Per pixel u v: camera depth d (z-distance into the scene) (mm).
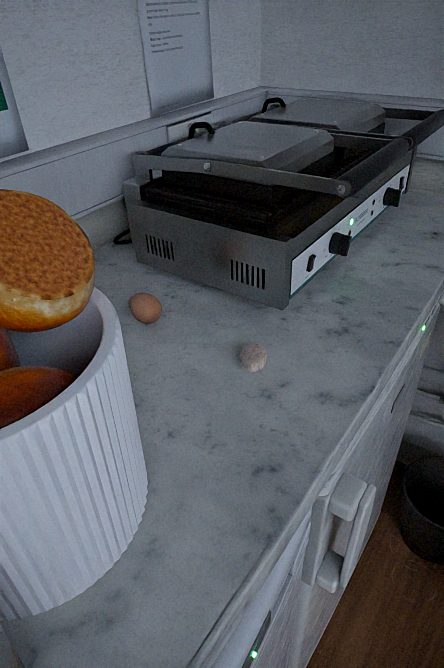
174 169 711
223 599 364
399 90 994
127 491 348
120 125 858
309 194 719
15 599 313
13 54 659
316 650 1103
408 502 1189
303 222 719
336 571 685
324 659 1087
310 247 670
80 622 354
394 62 973
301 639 838
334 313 681
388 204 887
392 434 910
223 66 1039
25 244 297
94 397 274
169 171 728
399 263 797
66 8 700
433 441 1422
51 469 264
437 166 1018
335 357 600
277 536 405
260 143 701
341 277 766
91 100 790
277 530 409
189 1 892
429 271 771
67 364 422
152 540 406
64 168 735
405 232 897
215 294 738
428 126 766
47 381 284
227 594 367
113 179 825
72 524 299
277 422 513
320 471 458
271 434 499
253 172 630
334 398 539
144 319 658
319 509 579
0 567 286
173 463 473
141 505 389
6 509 257
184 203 706
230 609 357
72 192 763
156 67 876
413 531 1228
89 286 318
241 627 393
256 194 653
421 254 821
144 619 354
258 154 652
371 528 1246
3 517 263
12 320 285
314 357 601
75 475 283
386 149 648
